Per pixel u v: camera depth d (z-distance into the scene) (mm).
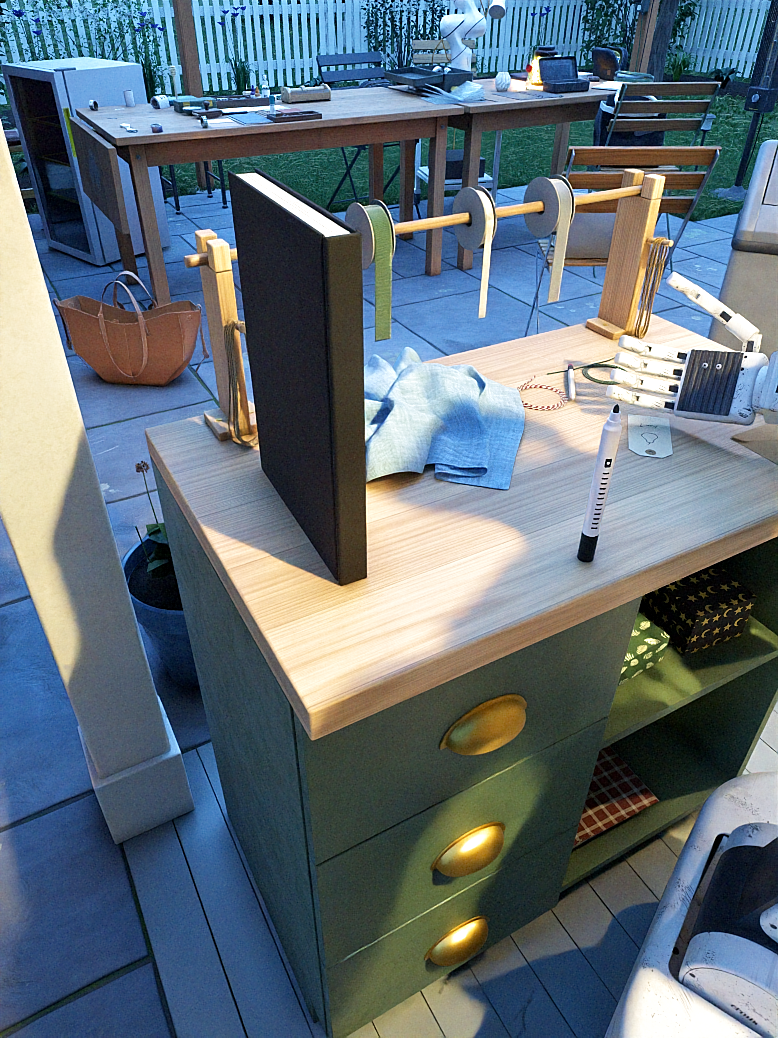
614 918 1214
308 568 685
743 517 748
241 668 763
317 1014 1027
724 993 764
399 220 4170
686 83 3209
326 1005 936
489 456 823
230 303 784
